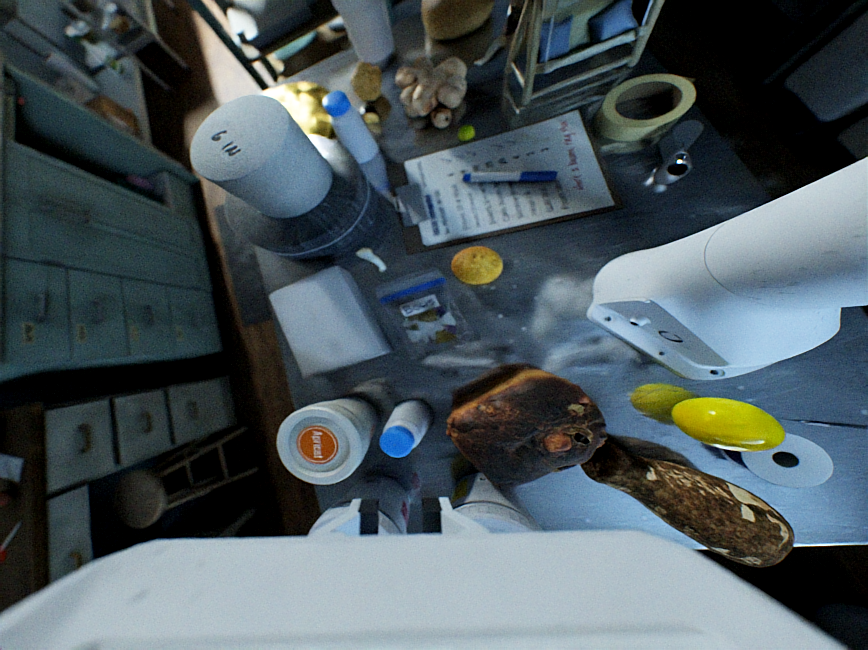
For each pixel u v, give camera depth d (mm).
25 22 1624
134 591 68
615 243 339
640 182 342
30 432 807
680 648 54
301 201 357
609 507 303
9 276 843
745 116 1071
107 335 1016
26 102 1211
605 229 345
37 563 731
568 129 371
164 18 2287
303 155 312
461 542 86
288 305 399
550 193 365
